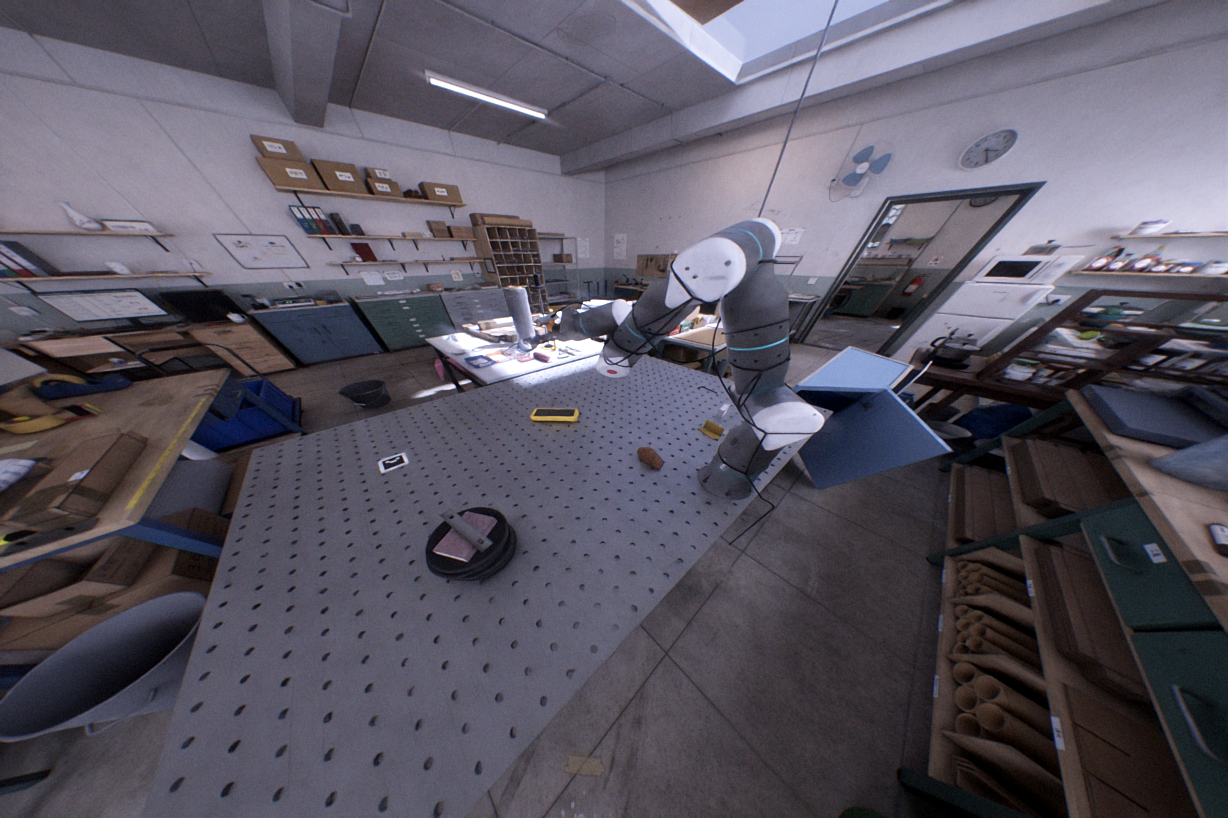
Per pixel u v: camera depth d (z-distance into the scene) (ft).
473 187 12.172
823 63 6.775
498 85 7.840
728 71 7.465
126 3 5.231
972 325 8.134
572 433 3.299
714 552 4.035
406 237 11.148
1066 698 1.896
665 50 6.522
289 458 2.919
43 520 1.975
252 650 1.524
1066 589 2.390
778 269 12.136
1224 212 5.916
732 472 2.203
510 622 1.610
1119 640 2.076
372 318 11.046
